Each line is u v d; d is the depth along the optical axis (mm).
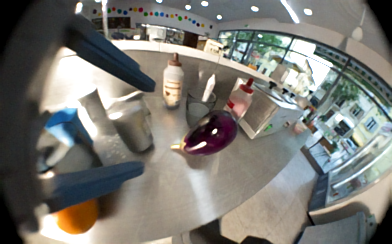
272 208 816
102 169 54
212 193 170
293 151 342
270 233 590
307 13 754
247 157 261
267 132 324
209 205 152
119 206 110
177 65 242
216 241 260
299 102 678
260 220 710
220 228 640
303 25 1160
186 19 3961
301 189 1041
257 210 797
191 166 205
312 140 2725
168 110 333
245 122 327
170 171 185
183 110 355
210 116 161
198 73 365
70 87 193
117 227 85
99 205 96
